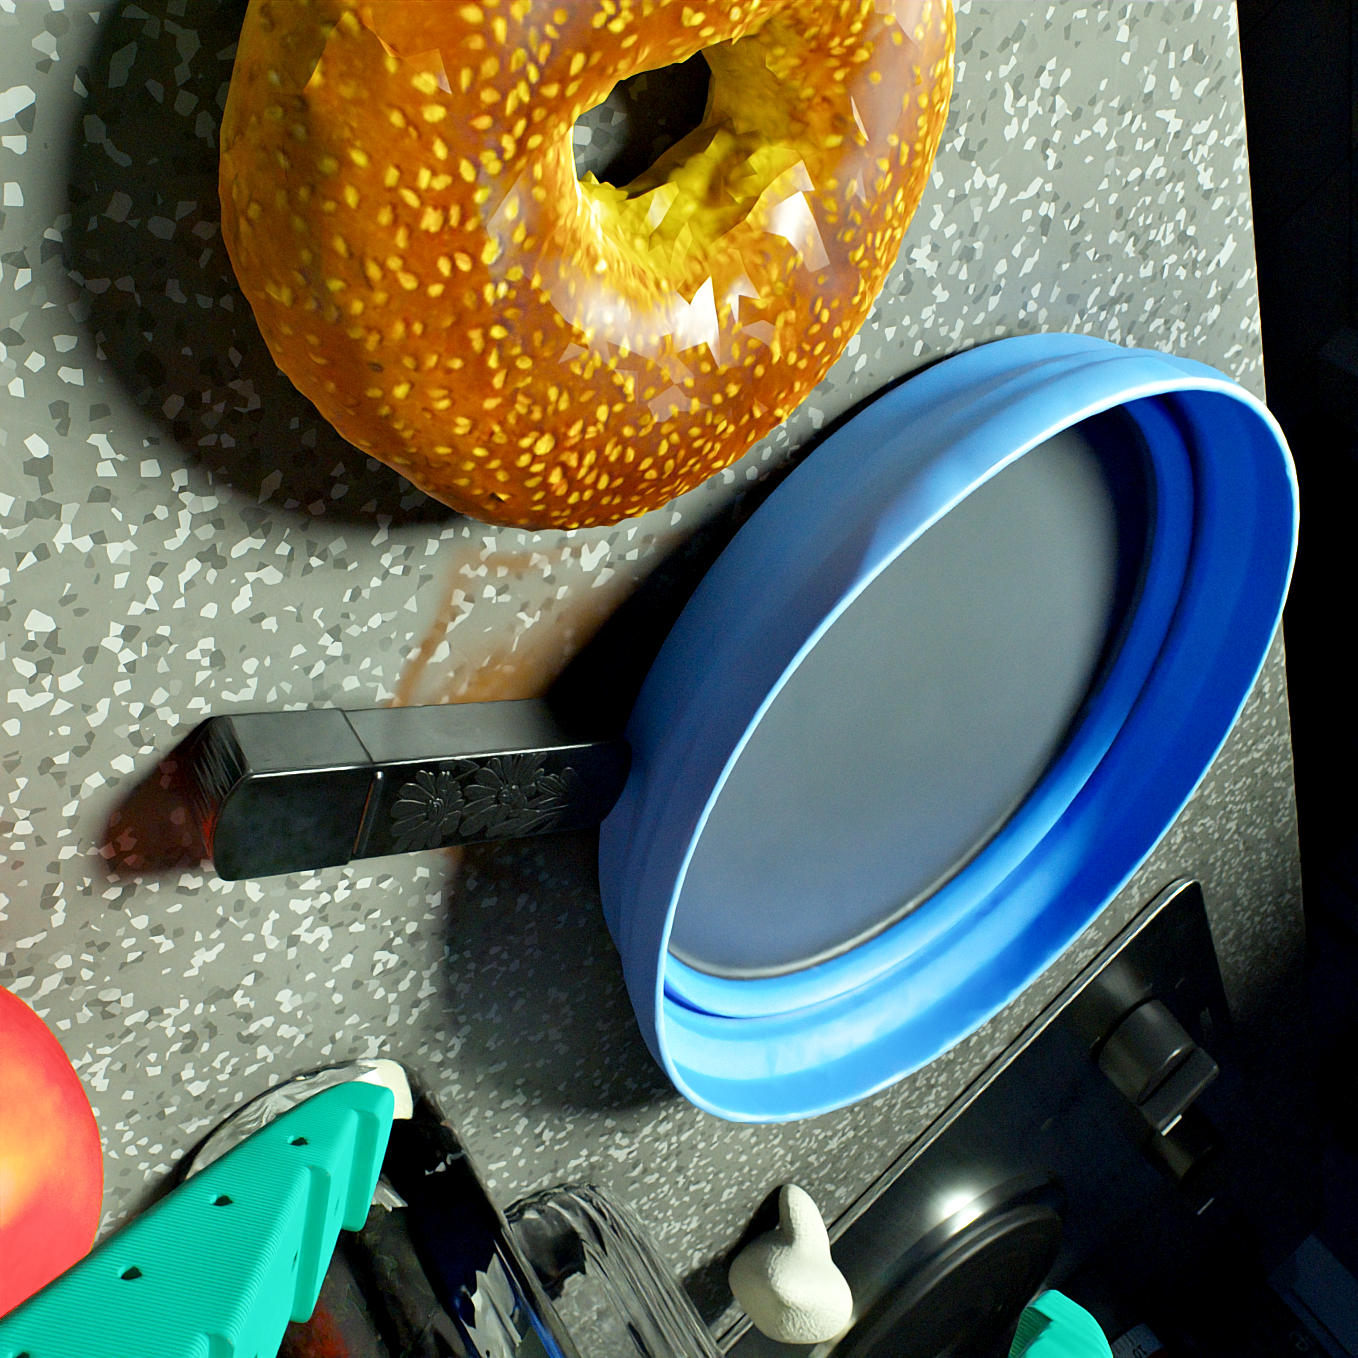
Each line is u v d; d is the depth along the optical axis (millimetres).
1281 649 425
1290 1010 684
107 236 161
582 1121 341
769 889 321
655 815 245
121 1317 92
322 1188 113
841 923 353
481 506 182
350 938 254
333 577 206
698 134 190
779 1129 411
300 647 210
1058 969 469
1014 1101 504
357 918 252
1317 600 2726
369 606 213
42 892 208
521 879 272
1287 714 459
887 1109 452
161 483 182
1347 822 3570
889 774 319
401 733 221
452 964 276
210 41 155
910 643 294
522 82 146
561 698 247
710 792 232
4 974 213
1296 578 2611
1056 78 234
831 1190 464
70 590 183
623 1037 330
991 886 370
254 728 207
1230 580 330
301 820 209
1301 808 3379
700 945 320
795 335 197
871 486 232
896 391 248
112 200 159
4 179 151
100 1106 241
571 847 275
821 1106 333
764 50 176
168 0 151
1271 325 2058
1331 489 2483
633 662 255
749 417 199
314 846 214
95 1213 195
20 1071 184
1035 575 309
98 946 220
